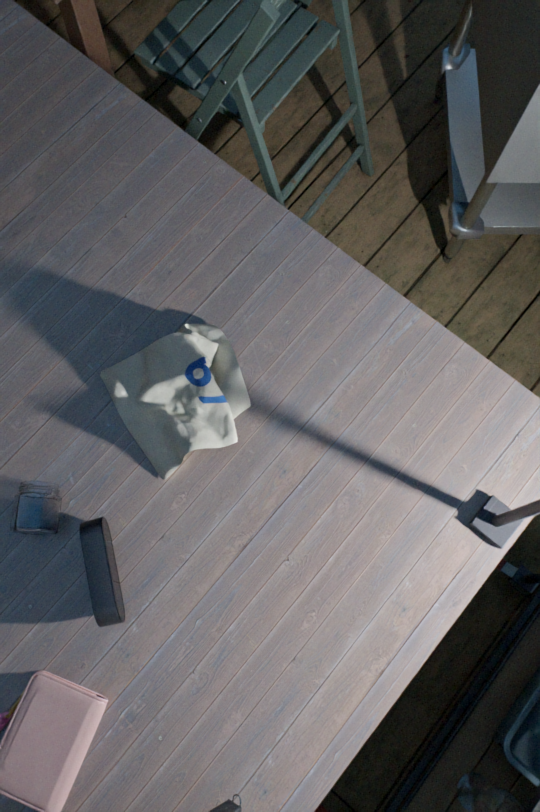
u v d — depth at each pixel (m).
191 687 1.042
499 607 1.786
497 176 1.499
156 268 1.232
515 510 0.998
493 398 1.165
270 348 1.190
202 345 1.161
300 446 1.143
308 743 1.021
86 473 1.131
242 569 1.089
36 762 0.985
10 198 1.270
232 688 1.041
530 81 1.279
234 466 1.134
